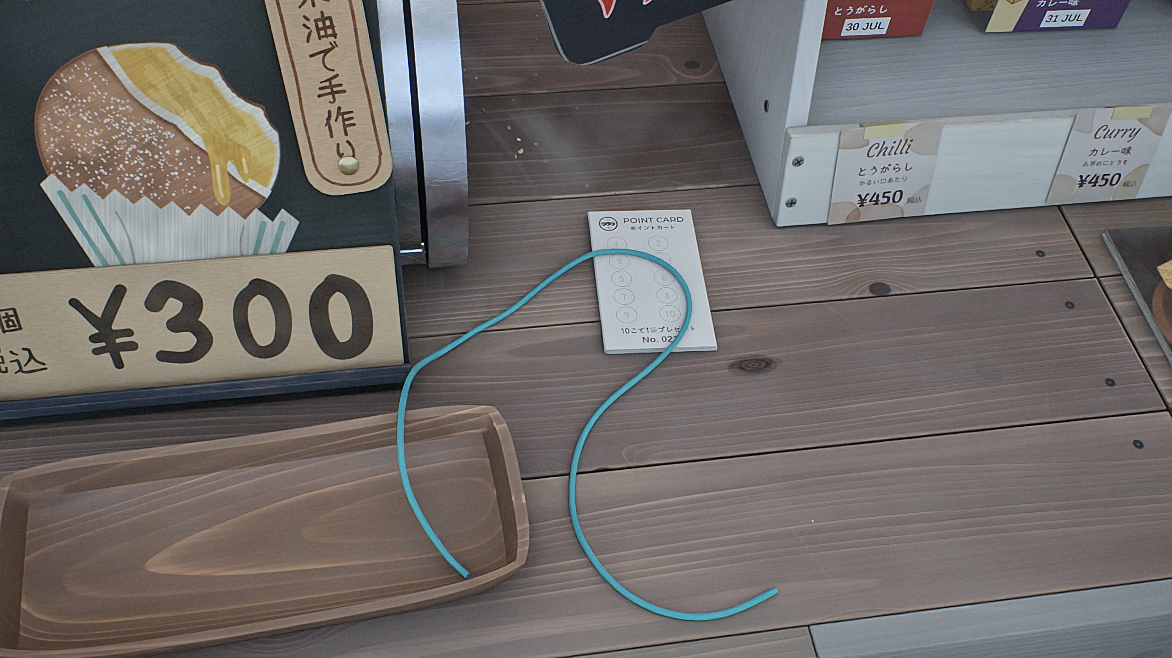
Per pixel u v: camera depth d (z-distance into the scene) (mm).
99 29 433
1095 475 541
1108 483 539
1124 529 525
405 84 471
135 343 502
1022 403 563
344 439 501
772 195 620
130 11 432
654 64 696
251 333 509
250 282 496
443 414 503
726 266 603
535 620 480
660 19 489
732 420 546
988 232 630
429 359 541
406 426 504
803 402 555
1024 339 587
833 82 622
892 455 540
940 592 500
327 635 470
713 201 631
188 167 467
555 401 545
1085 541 520
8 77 437
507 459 491
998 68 639
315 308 508
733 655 476
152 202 472
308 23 443
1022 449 547
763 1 607
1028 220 638
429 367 552
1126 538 522
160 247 483
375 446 507
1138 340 592
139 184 467
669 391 553
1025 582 506
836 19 630
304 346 517
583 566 496
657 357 559
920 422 552
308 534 488
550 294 584
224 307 500
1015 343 585
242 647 465
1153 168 638
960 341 584
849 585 499
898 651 485
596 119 663
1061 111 610
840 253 614
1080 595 504
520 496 481
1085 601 502
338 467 504
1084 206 647
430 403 540
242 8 438
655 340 566
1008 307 599
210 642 448
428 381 547
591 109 668
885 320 588
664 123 665
